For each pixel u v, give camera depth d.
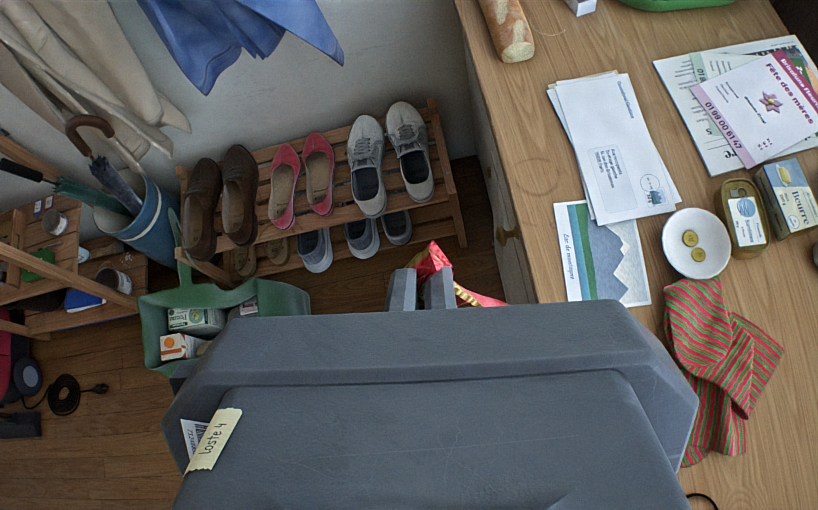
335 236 1.504
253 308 1.415
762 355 0.569
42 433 1.619
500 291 1.512
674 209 0.637
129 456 1.542
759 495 0.521
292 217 1.232
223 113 1.222
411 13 1.021
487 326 0.110
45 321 1.613
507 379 0.097
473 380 0.098
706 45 0.709
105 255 1.650
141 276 1.590
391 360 0.101
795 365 0.558
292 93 1.206
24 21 0.666
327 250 1.462
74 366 1.674
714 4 0.716
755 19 0.710
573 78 0.725
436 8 1.017
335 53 0.927
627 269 0.633
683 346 0.584
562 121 0.702
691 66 0.695
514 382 0.096
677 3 0.711
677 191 0.645
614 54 0.727
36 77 0.781
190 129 1.173
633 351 0.097
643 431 0.080
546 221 0.670
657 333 0.605
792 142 0.633
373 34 1.064
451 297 0.152
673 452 0.106
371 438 0.085
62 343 1.711
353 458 0.081
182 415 0.104
